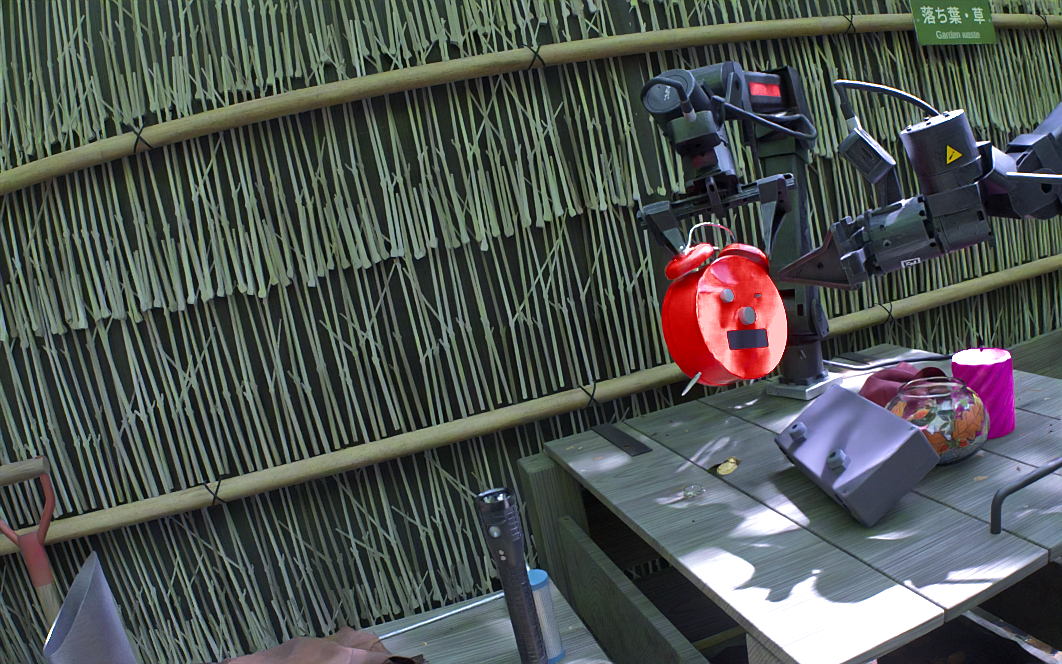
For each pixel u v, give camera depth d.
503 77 1.203
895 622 0.534
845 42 1.353
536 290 1.265
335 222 1.155
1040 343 1.431
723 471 0.890
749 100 0.911
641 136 1.260
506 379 1.272
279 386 1.175
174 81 1.061
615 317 1.296
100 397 1.107
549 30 1.210
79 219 1.063
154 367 1.125
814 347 1.090
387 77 1.115
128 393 1.118
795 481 0.829
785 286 1.069
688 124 0.769
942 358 1.120
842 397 0.817
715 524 0.773
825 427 0.797
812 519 0.733
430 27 1.155
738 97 0.887
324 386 1.190
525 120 1.222
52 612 1.023
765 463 0.898
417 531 1.269
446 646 0.795
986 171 0.628
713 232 1.327
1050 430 0.778
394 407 1.231
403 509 1.251
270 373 1.173
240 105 1.068
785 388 1.109
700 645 1.403
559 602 0.844
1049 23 1.442
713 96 0.841
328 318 1.181
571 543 1.067
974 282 1.458
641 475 0.947
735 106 0.877
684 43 1.229
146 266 1.101
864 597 0.579
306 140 1.139
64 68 1.021
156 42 1.055
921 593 0.561
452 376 1.241
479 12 1.178
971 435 0.729
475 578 1.306
